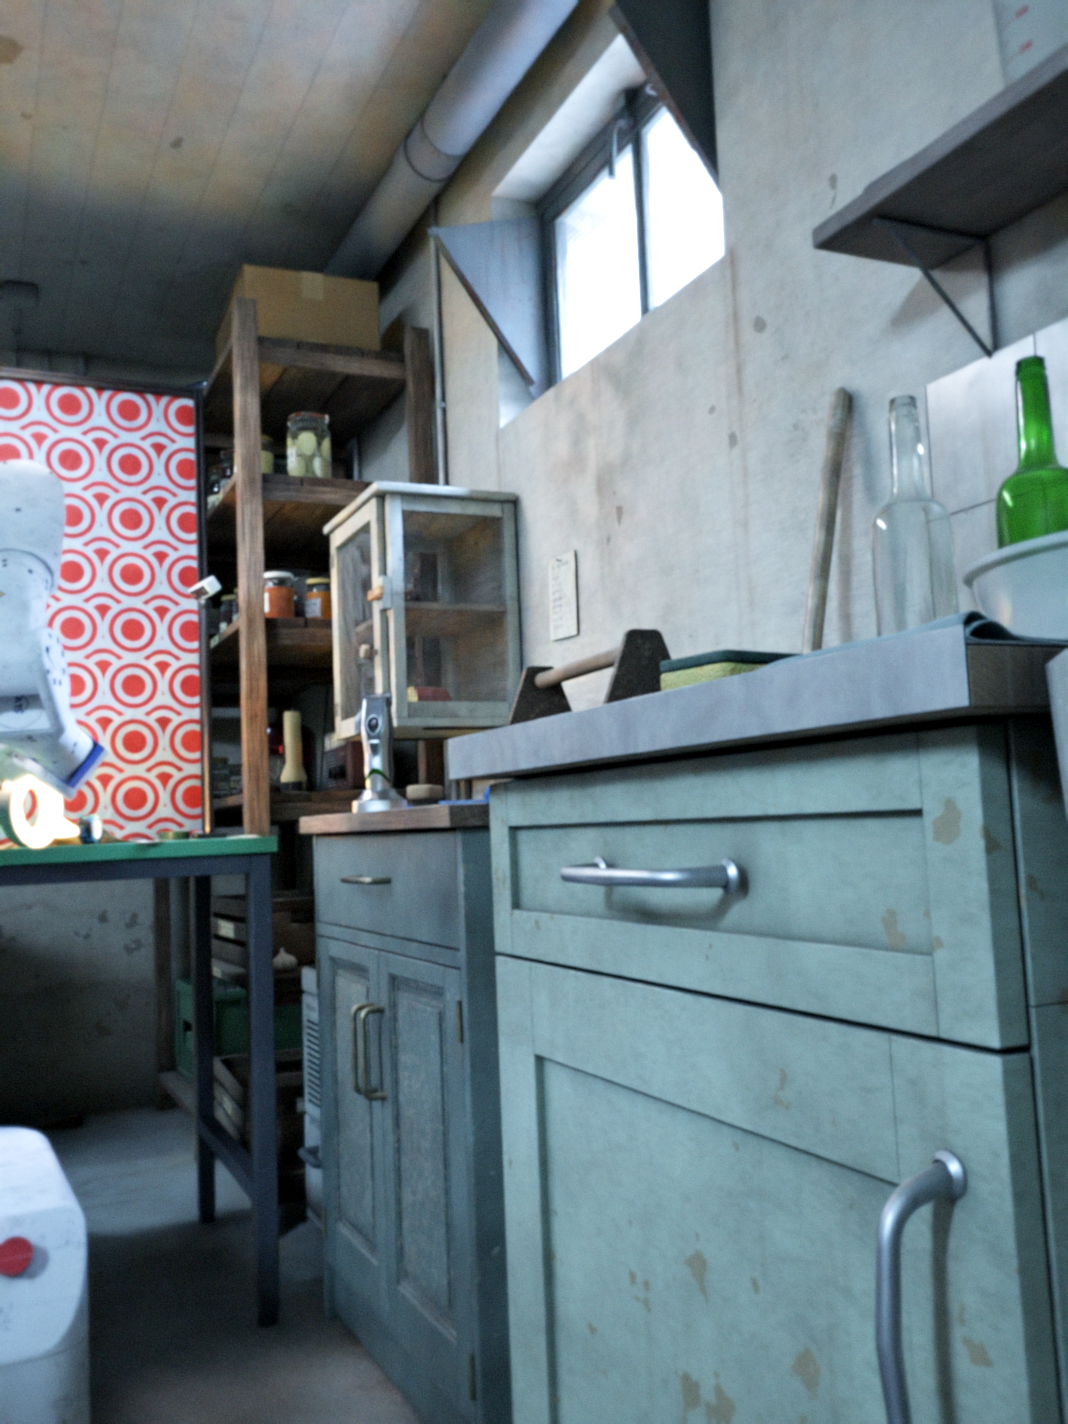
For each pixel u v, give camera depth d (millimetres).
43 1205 1443
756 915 710
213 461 3473
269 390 2940
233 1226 2553
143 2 2265
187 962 3827
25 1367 1345
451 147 2461
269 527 3025
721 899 742
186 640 2716
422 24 2355
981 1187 544
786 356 1620
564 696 2004
